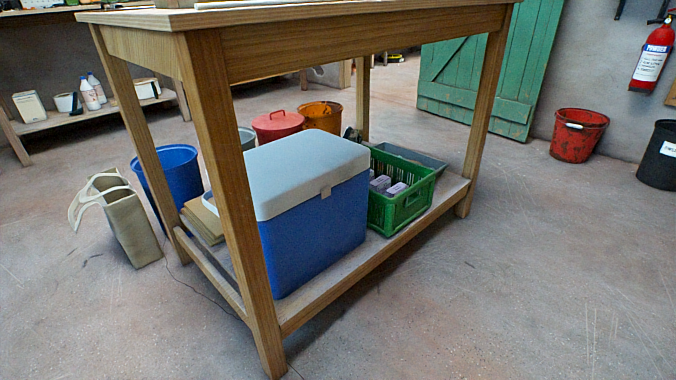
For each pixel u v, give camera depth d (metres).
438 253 1.247
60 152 2.190
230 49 0.456
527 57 1.884
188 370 0.875
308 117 1.661
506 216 1.435
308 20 0.527
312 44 0.550
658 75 1.548
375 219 1.091
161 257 1.256
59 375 0.862
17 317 1.028
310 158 0.824
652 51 1.508
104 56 0.820
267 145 0.902
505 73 2.020
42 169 1.971
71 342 0.950
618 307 1.005
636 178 1.684
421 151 2.029
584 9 1.724
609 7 1.645
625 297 1.036
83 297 1.099
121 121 2.710
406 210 1.040
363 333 0.963
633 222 1.368
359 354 0.907
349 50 0.613
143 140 0.961
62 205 1.608
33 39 2.199
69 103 2.316
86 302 1.080
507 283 1.108
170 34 0.428
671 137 1.470
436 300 1.058
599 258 1.192
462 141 2.150
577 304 1.022
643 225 1.348
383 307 1.041
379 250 0.978
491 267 1.175
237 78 0.479
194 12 0.380
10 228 1.450
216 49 0.433
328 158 0.821
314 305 0.854
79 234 1.402
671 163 1.503
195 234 1.067
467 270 1.166
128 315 1.034
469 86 2.258
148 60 0.589
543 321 0.975
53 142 2.357
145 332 0.979
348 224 0.907
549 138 2.112
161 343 0.947
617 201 1.507
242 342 0.947
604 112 1.839
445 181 1.315
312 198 0.762
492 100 1.166
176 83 2.472
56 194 1.703
